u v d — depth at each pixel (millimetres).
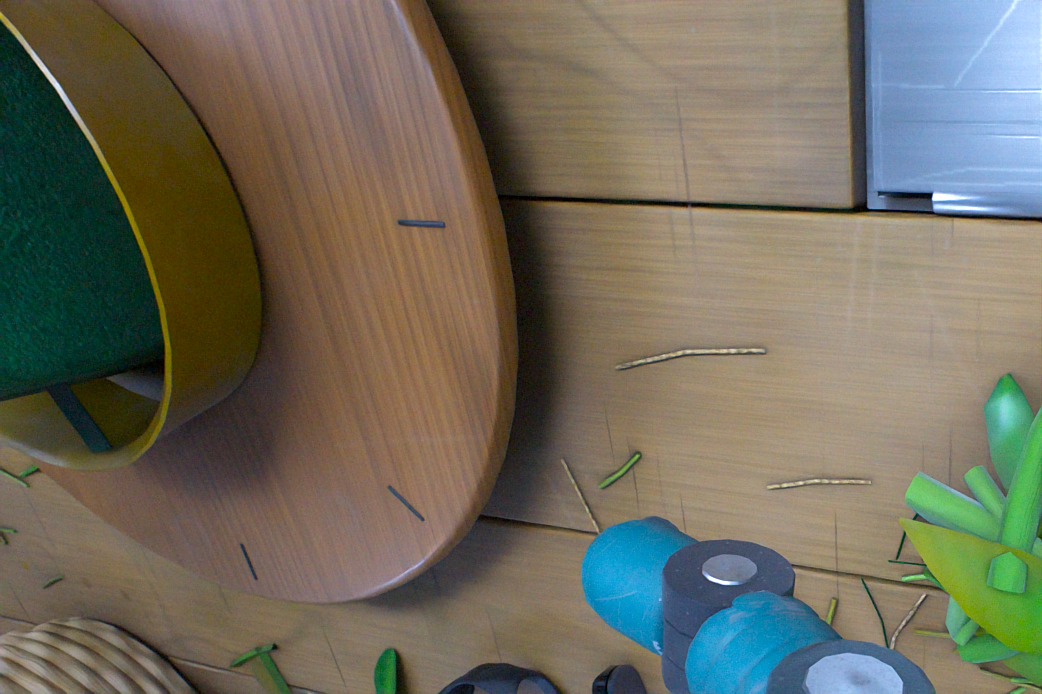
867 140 256
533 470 342
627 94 260
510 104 272
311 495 335
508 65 267
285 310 294
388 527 330
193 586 451
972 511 263
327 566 353
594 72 259
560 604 373
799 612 126
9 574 503
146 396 331
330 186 265
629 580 133
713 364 294
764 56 243
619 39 253
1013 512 253
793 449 300
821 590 326
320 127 256
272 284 291
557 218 286
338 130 255
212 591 448
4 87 249
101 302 266
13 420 310
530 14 257
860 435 290
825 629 123
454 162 249
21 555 489
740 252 272
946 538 259
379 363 293
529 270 299
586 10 252
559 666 392
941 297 259
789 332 280
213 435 336
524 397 326
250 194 276
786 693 106
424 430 301
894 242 256
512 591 378
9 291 246
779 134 251
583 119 267
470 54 269
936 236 251
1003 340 260
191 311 265
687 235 275
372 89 245
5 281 246
